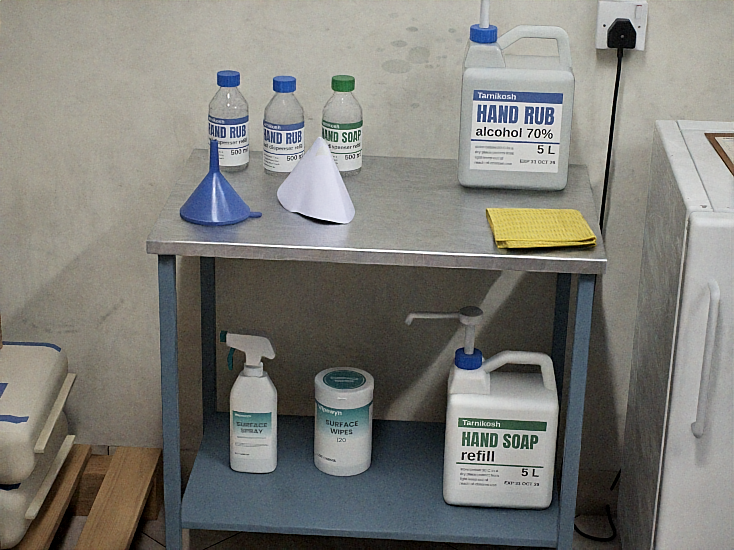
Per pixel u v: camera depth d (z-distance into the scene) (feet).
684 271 7.894
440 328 10.062
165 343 8.474
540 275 9.887
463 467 9.028
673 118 9.458
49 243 9.996
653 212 9.148
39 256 10.033
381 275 9.948
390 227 8.454
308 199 8.546
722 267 7.814
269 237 8.274
